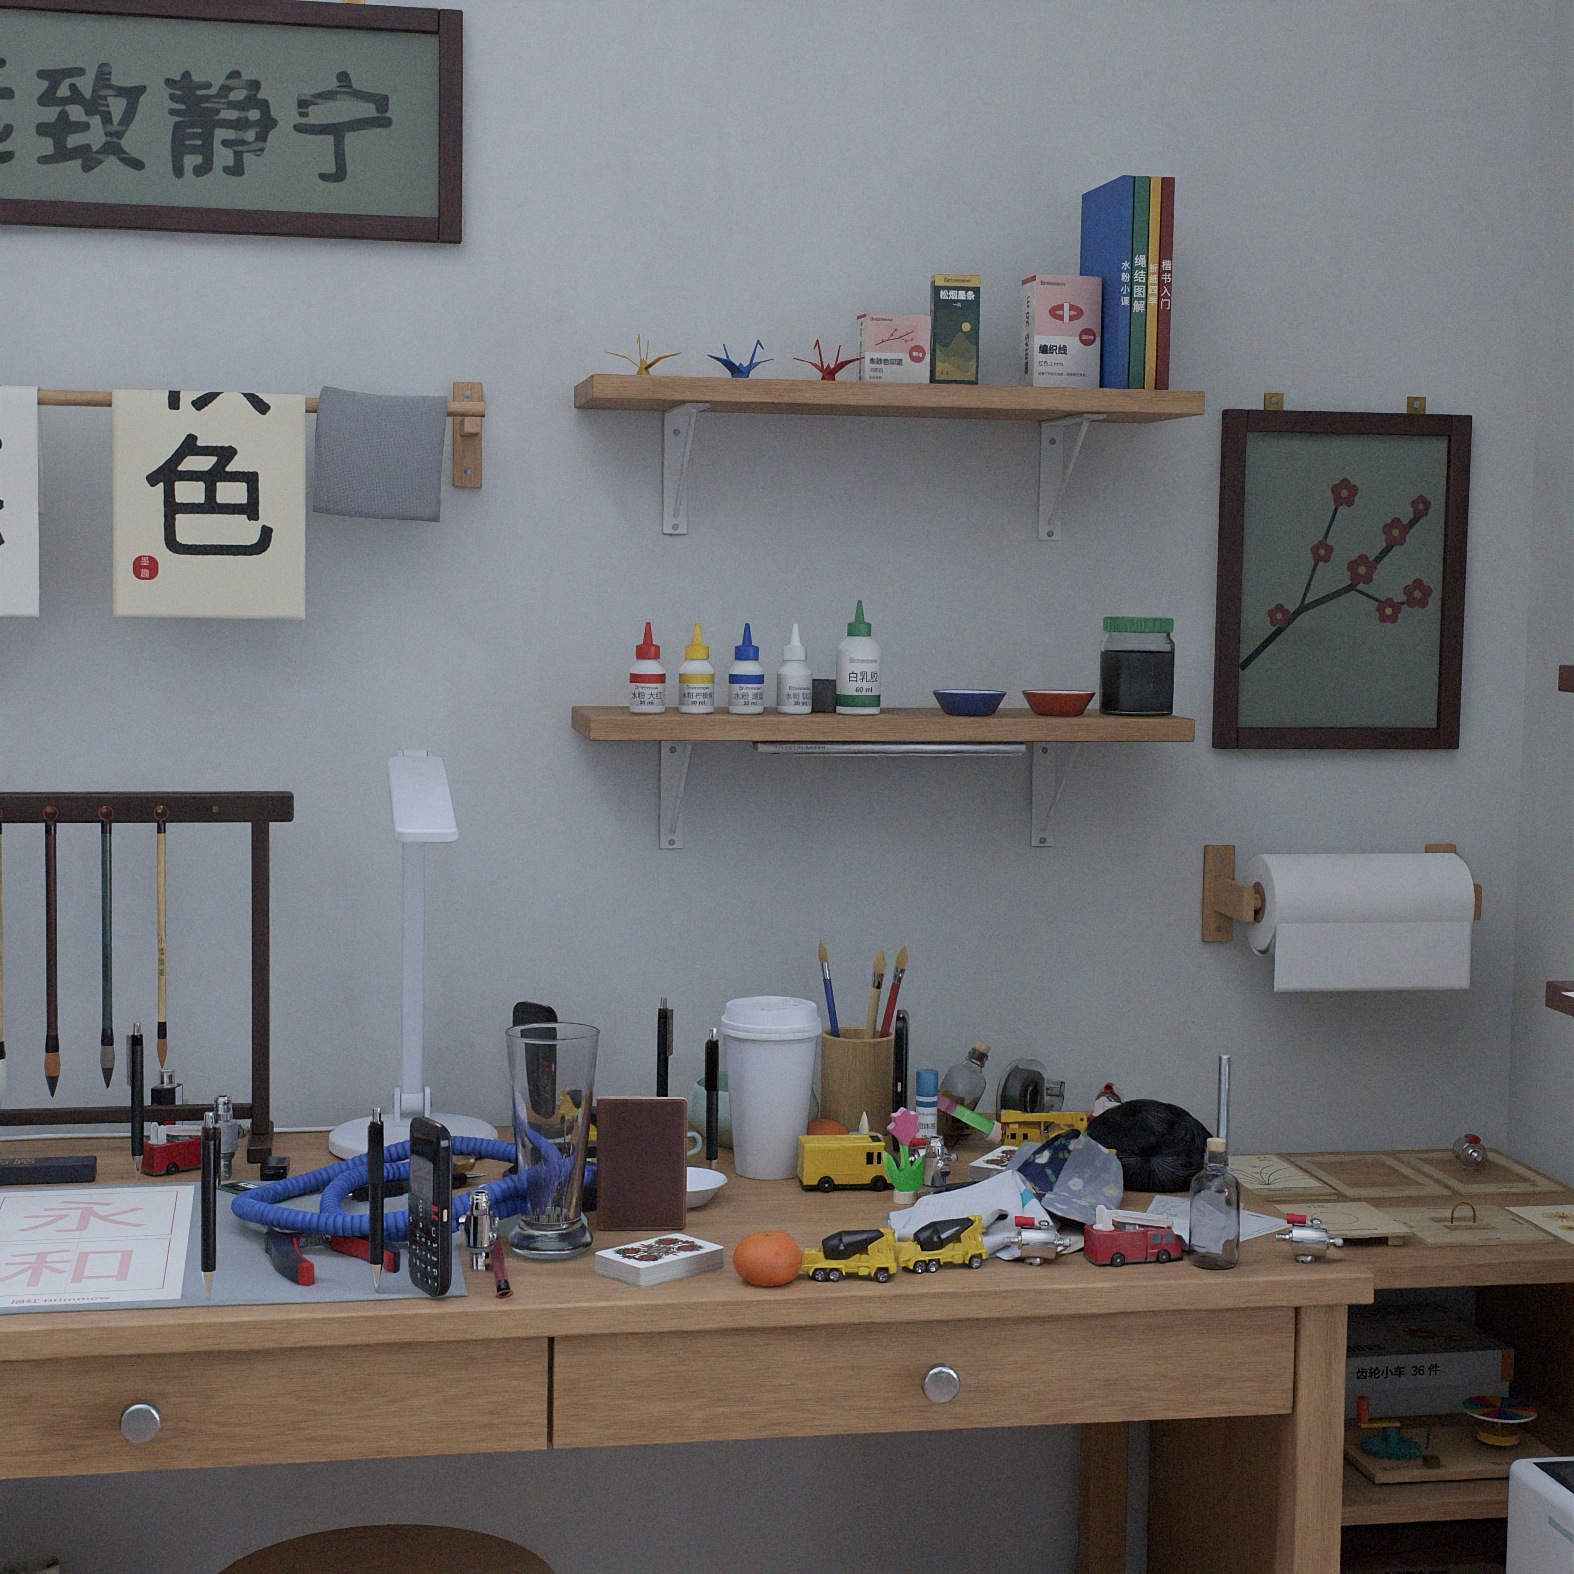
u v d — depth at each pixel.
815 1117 2.392
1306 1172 2.533
